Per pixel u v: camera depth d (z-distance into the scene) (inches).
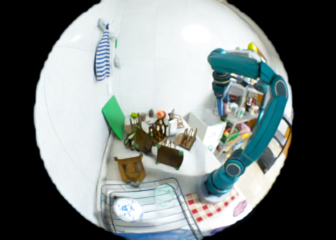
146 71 29.58
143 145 18.82
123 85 29.57
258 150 5.03
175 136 25.25
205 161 17.62
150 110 32.72
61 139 5.30
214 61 7.41
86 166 8.79
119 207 6.84
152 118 33.61
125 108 33.34
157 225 6.31
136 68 28.25
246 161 6.22
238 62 5.47
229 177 7.75
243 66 5.29
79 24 3.98
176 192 11.78
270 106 3.94
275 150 44.76
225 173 8.24
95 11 5.18
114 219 6.09
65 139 5.97
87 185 7.23
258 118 12.83
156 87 33.00
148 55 27.26
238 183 34.02
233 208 6.90
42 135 2.46
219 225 4.54
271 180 19.47
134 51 25.48
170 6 19.03
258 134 5.09
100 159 13.82
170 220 7.42
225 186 7.88
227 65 6.57
